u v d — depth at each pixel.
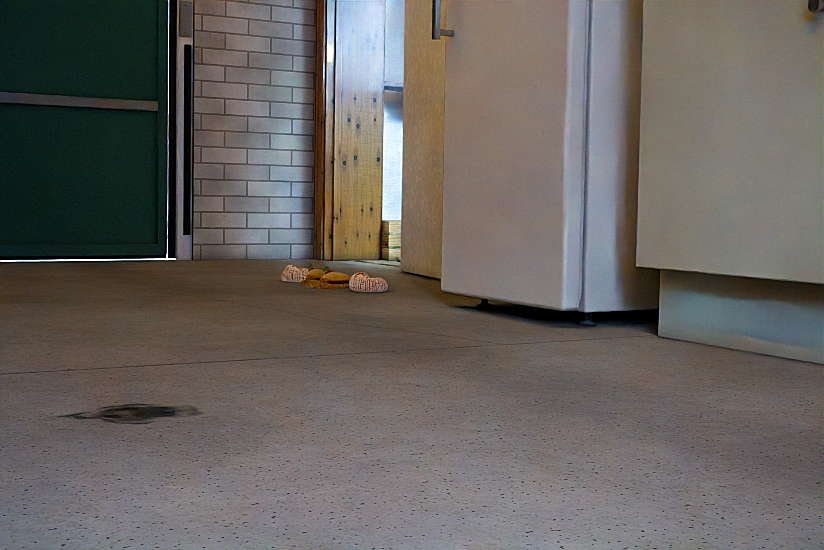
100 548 0.842
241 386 1.592
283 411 1.408
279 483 1.048
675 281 2.245
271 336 2.186
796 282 1.964
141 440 1.223
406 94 4.185
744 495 1.031
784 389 1.644
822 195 1.822
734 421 1.390
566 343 2.155
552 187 2.423
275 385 1.606
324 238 5.063
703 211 2.072
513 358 1.932
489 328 2.394
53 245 4.629
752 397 1.570
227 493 1.008
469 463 1.143
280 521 0.923
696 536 0.899
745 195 1.976
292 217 5.111
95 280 3.588
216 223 4.928
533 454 1.189
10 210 4.558
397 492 1.023
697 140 2.083
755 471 1.126
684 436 1.295
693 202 2.096
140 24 4.777
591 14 2.391
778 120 1.904
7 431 1.255
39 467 1.091
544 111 2.445
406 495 1.013
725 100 2.016
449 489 1.037
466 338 2.209
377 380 1.667
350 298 3.082
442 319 2.564
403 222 4.227
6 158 4.536
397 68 5.558
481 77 2.675
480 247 2.692
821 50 1.818
